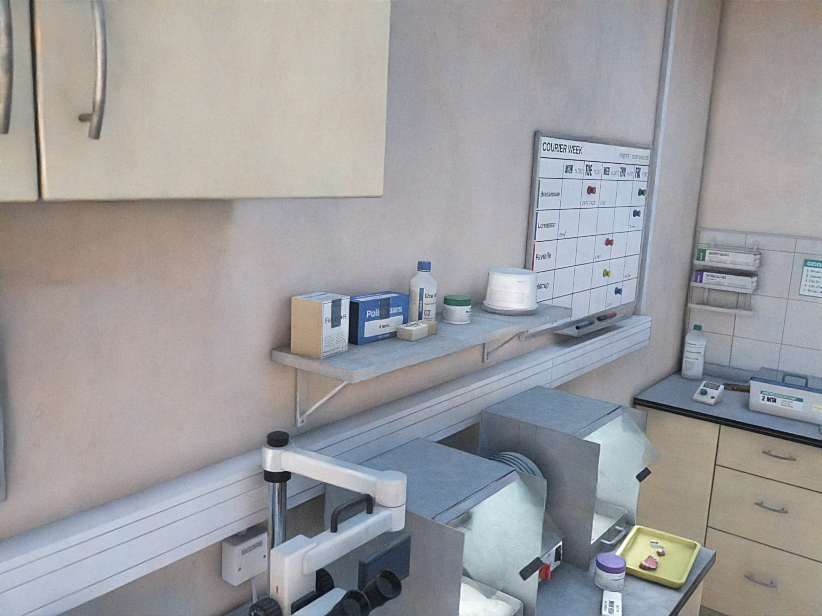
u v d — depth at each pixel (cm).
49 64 66.9
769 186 317.5
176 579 128.7
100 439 112.8
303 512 152.5
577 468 166.7
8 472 102.3
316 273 144.9
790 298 317.2
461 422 186.0
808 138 306.4
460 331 160.6
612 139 248.5
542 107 206.9
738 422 278.4
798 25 303.6
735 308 331.3
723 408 293.0
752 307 326.9
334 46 94.8
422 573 125.9
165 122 77.1
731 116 323.3
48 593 103.3
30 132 66.5
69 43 68.0
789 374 283.0
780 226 316.8
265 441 129.5
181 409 124.0
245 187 86.8
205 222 122.2
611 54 237.7
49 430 106.1
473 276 191.4
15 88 64.9
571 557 170.4
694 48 299.7
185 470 126.6
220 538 127.3
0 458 99.3
